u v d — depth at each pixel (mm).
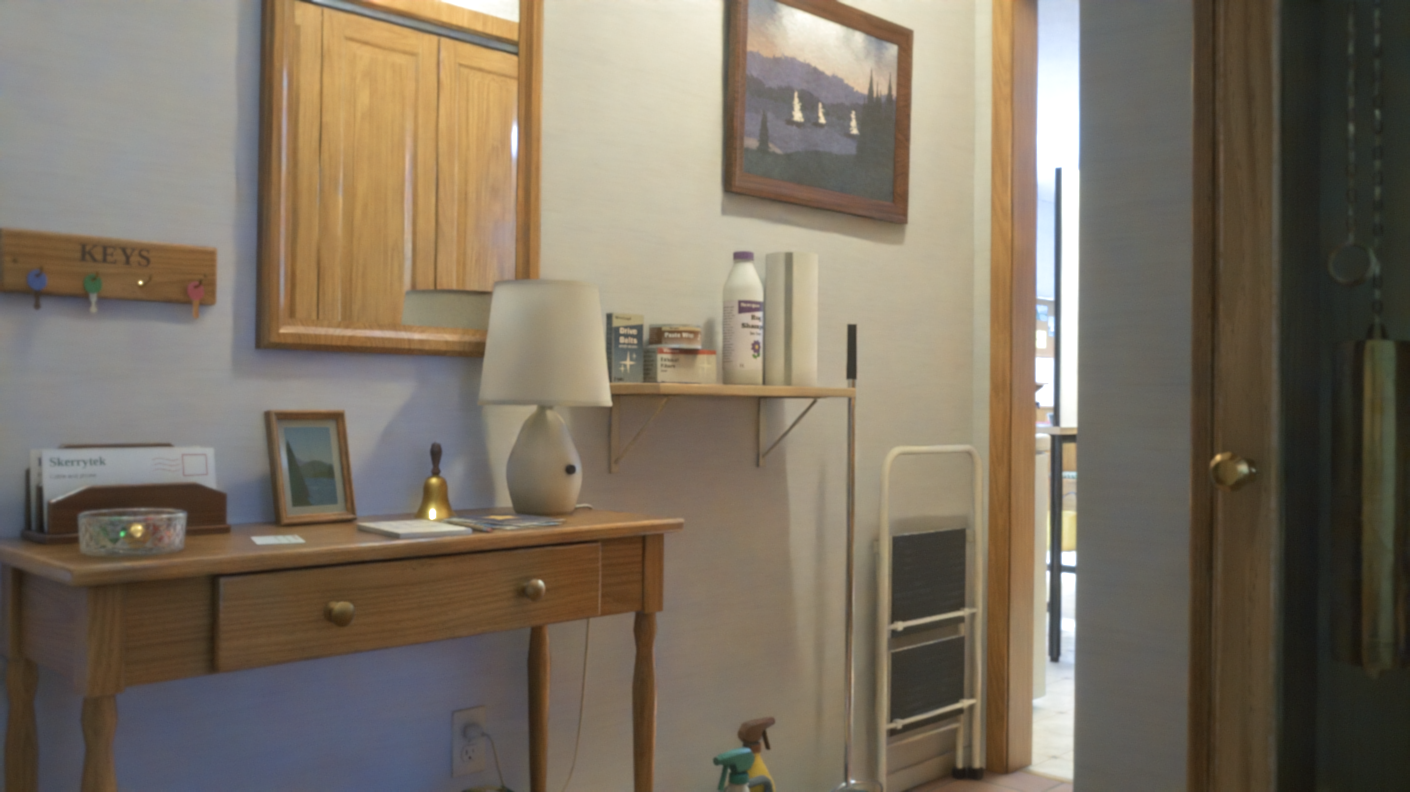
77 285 1655
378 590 1606
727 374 2466
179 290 1754
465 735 2107
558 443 2019
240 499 1836
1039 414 8872
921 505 3090
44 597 1497
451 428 2101
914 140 3067
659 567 1984
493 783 2163
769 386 2379
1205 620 787
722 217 2575
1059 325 4554
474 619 1714
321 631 1549
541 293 1973
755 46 2611
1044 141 6960
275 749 1875
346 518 1863
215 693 1808
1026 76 3225
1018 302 3196
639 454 2410
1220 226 765
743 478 2623
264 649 1495
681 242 2490
